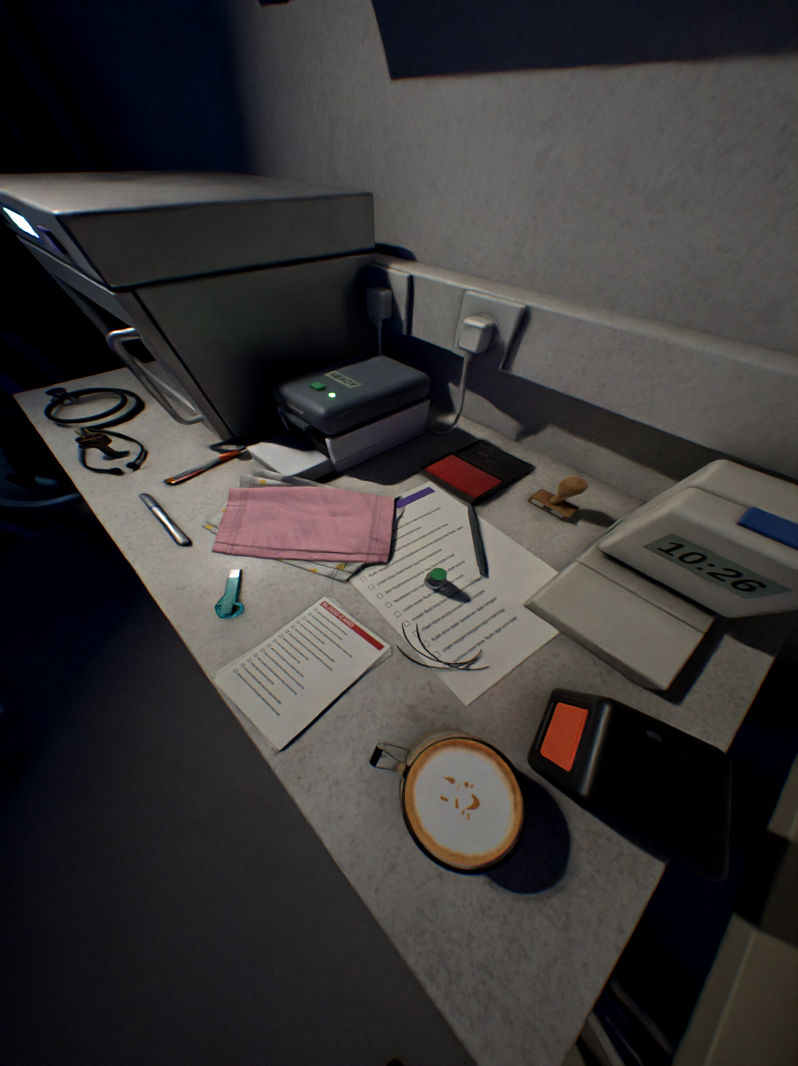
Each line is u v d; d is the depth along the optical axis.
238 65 0.394
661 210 0.250
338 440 0.400
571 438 0.449
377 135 0.346
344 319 0.456
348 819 0.230
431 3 0.255
